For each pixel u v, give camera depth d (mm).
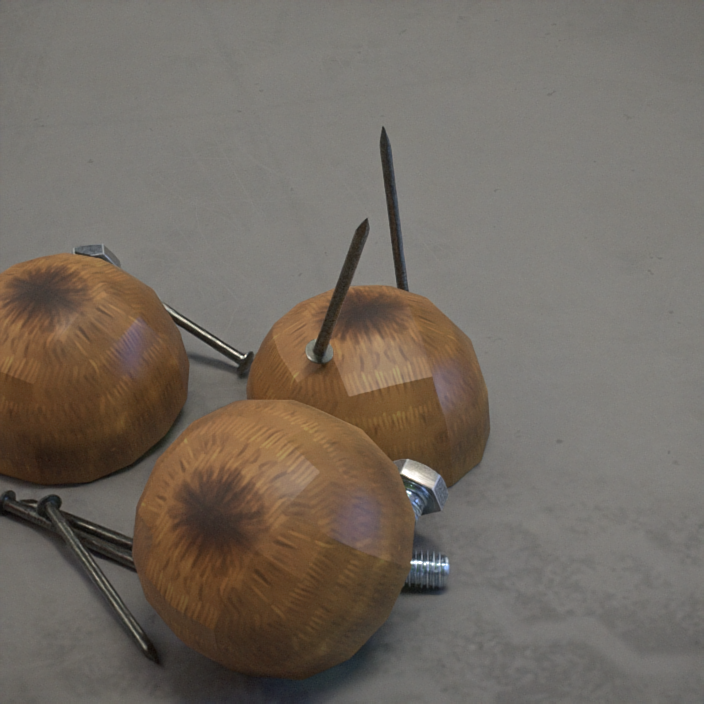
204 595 401
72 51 638
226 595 398
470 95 605
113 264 529
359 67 621
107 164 585
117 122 603
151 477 420
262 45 635
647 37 627
